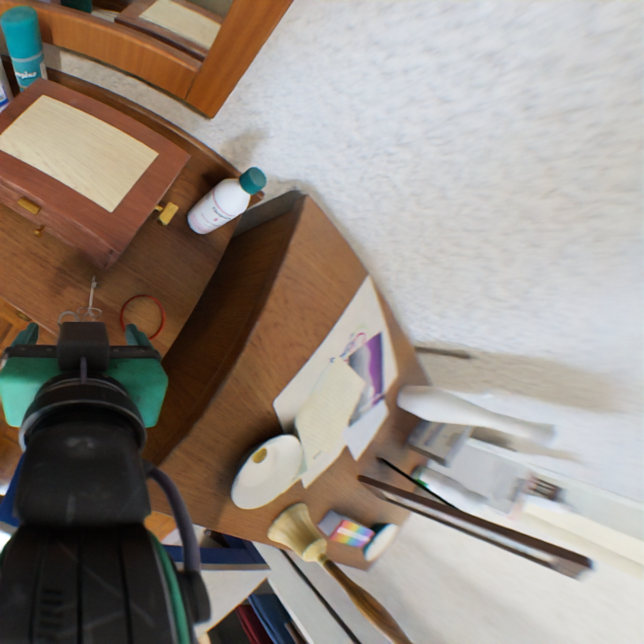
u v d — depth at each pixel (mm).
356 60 67
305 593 460
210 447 189
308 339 183
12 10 126
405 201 106
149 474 82
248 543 281
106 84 234
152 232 299
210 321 299
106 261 245
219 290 320
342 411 184
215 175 271
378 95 72
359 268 178
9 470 1126
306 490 192
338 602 382
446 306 123
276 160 189
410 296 158
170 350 372
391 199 116
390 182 107
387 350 181
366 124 92
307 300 181
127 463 68
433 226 97
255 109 154
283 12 66
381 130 87
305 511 182
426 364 188
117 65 181
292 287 181
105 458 70
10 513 248
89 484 61
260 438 188
